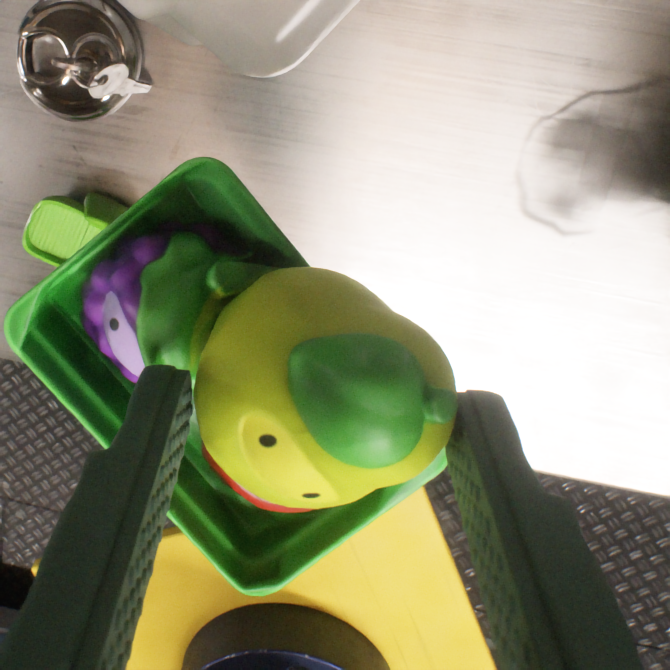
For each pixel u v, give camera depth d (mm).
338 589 566
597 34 355
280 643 541
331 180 396
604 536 1400
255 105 392
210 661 551
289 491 156
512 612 108
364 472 142
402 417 136
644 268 379
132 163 413
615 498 1376
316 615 568
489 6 360
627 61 355
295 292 161
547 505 124
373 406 135
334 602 570
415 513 537
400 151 386
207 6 217
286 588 574
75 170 420
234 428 156
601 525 1395
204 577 584
